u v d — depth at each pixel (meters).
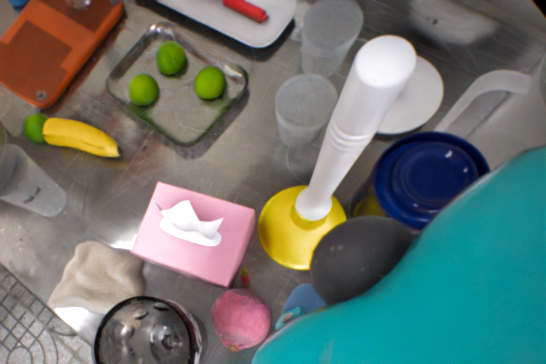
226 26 0.465
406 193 0.294
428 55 0.406
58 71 0.494
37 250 0.470
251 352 0.392
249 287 0.383
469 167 0.288
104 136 0.442
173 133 0.453
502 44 0.344
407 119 0.388
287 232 0.363
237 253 0.354
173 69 0.461
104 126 0.481
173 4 0.486
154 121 0.461
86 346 1.348
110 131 0.478
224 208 0.363
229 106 0.440
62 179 0.481
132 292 0.418
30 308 1.425
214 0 0.475
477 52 0.366
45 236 0.471
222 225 0.361
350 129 0.181
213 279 0.353
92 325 0.436
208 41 0.470
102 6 0.497
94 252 0.436
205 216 0.366
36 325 1.407
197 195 0.372
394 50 0.143
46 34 0.509
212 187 0.434
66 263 0.458
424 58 0.406
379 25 0.412
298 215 0.329
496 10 0.330
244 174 0.428
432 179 0.296
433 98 0.386
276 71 0.442
